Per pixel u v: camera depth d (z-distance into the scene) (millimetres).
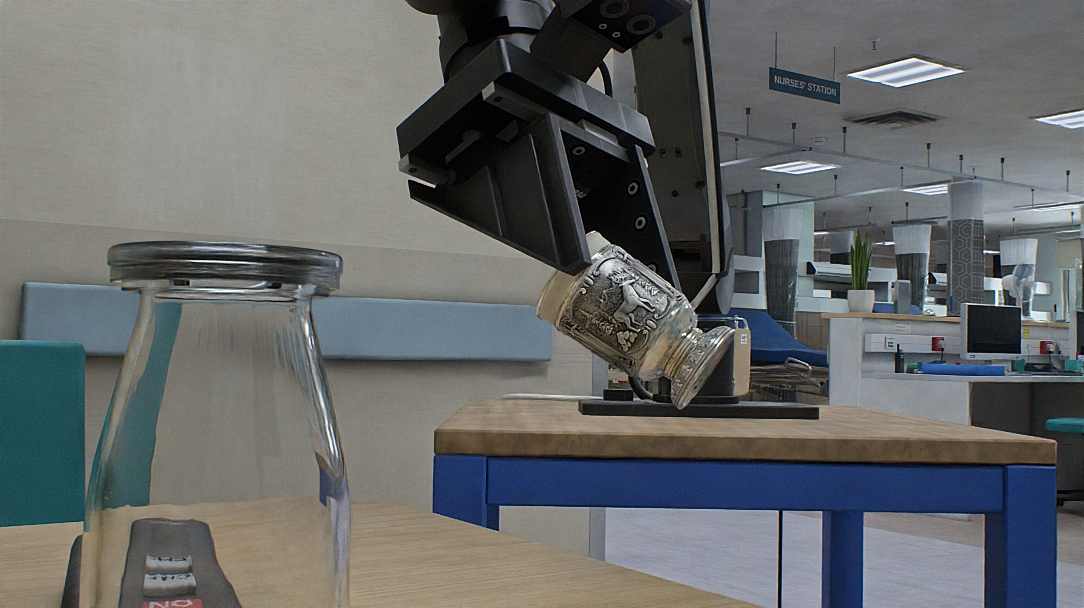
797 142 9476
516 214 446
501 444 670
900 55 6685
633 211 478
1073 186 11585
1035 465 675
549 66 466
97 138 2330
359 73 2675
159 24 2407
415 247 2754
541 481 671
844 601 1053
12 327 2231
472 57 495
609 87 564
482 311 2808
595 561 462
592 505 671
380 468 2689
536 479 671
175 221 2419
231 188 2491
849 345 6165
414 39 2762
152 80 2396
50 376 852
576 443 671
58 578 409
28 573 417
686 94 796
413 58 2760
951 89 7507
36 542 481
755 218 12323
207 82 2465
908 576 4089
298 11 2589
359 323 2614
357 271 2663
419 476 2749
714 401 848
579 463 672
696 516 5495
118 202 2352
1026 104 7906
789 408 844
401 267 2731
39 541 484
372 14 2698
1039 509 673
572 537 3012
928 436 686
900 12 5852
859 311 6248
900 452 673
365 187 2679
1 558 444
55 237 2280
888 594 3772
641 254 468
